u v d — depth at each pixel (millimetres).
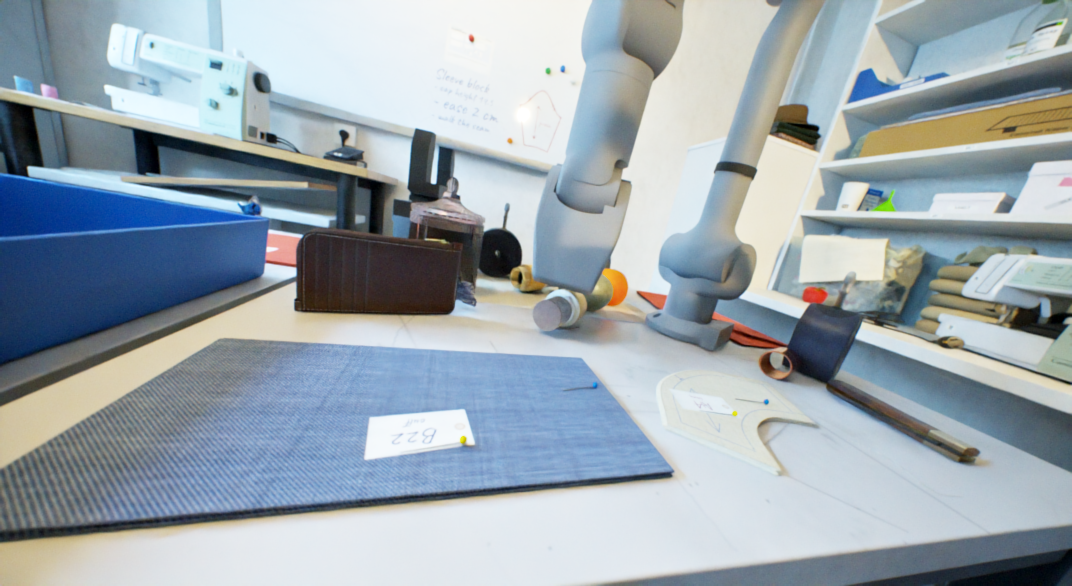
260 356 186
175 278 225
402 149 1525
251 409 146
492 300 411
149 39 1054
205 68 1088
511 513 127
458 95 1484
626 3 248
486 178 1647
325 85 1364
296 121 1403
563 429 178
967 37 1285
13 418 123
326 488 116
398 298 295
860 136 1506
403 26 1366
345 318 271
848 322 349
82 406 134
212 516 102
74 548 89
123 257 187
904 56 1436
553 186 298
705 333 398
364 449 137
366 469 127
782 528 148
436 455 142
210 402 145
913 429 269
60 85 1211
